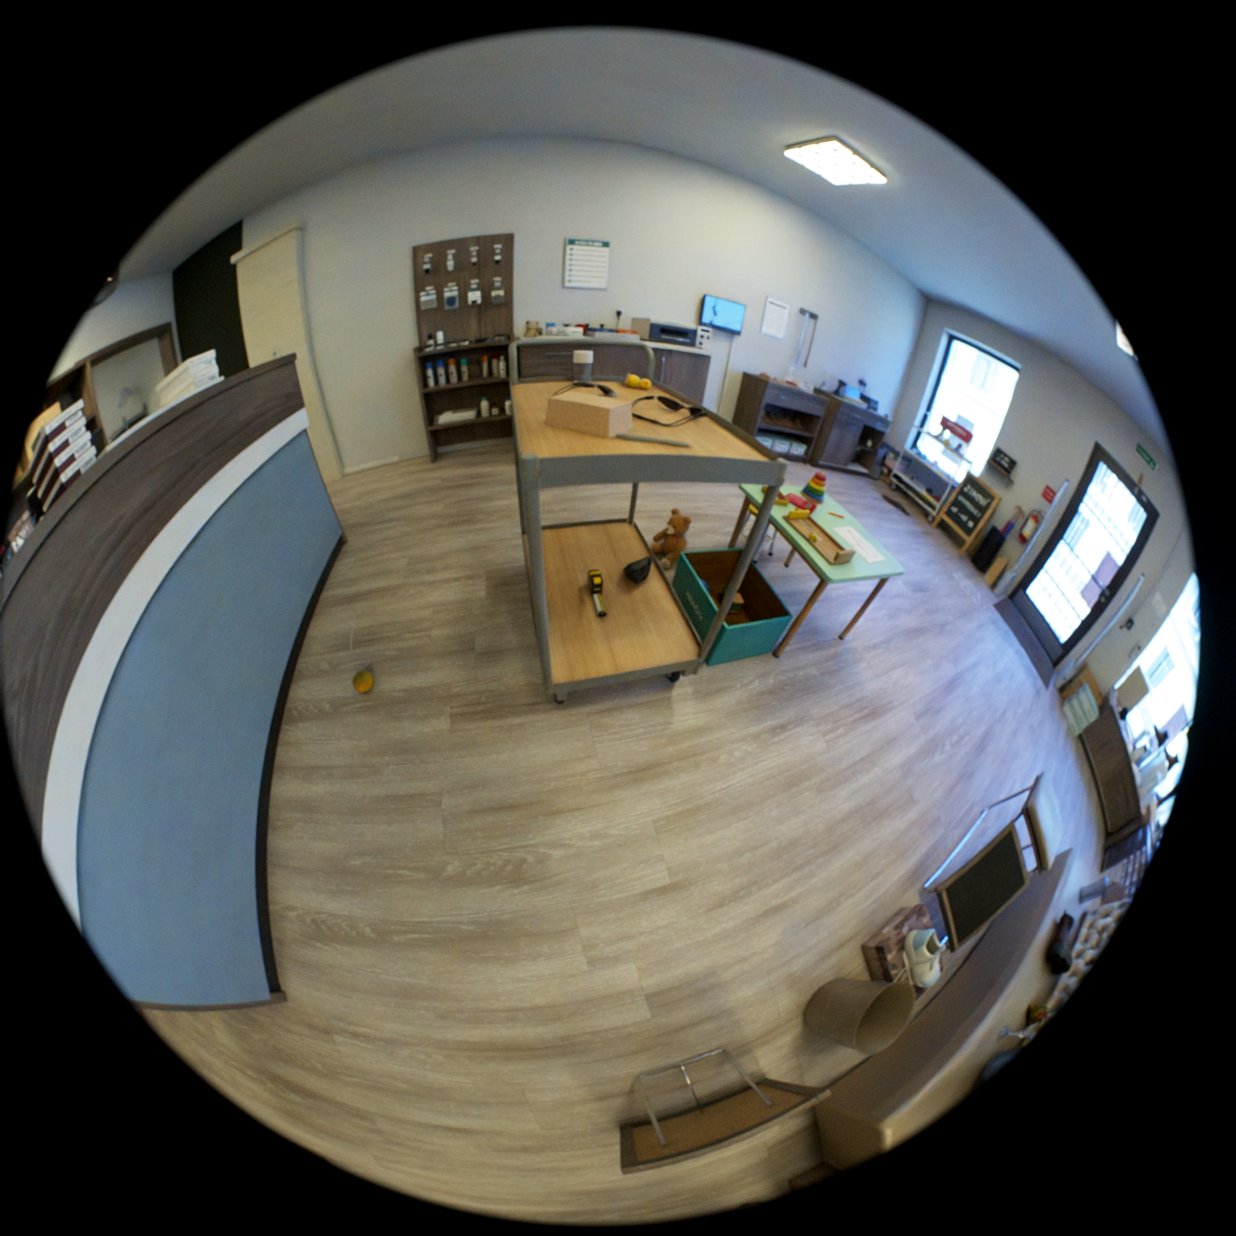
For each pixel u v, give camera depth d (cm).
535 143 62.3
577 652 99.7
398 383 190.8
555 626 105.5
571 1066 36.9
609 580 120.4
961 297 90.0
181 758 39.3
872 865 71.7
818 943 58.0
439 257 124.8
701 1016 47.6
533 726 104.6
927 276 100.8
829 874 72.5
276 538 97.4
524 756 98.0
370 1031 32.9
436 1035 38.4
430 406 212.1
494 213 108.6
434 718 103.2
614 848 81.7
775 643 132.0
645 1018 48.4
